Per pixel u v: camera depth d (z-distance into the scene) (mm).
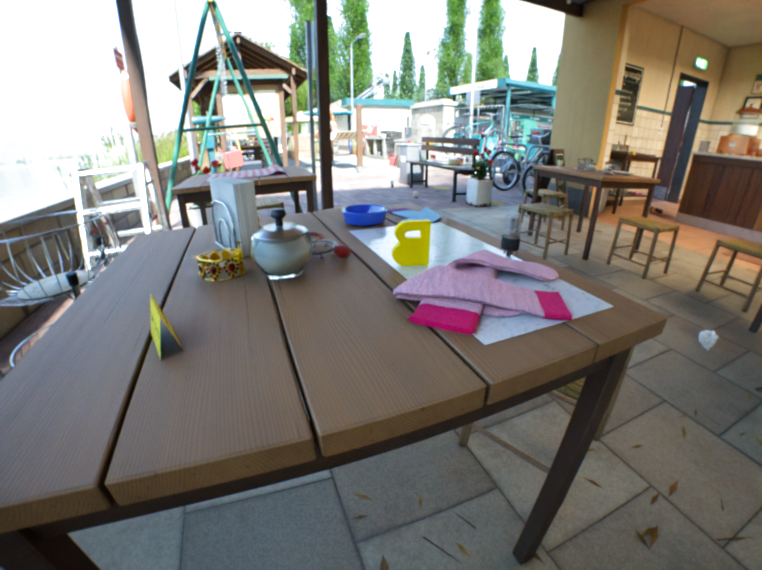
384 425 259
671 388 1172
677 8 3492
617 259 2548
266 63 7246
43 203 2048
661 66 4147
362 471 917
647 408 1087
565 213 2411
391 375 302
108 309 409
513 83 14026
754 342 1435
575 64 3599
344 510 806
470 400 287
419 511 804
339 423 250
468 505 814
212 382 287
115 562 643
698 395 1127
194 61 2885
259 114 3301
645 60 4006
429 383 291
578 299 433
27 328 1566
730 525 695
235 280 493
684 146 5198
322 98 2832
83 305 419
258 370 305
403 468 926
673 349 1408
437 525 768
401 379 297
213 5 2751
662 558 649
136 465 204
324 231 727
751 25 3611
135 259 593
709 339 1378
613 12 3024
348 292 454
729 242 1807
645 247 2884
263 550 703
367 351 335
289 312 405
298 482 878
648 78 4150
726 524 698
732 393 1123
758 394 1107
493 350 334
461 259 497
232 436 234
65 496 181
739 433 950
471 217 3700
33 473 189
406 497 842
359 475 905
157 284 483
